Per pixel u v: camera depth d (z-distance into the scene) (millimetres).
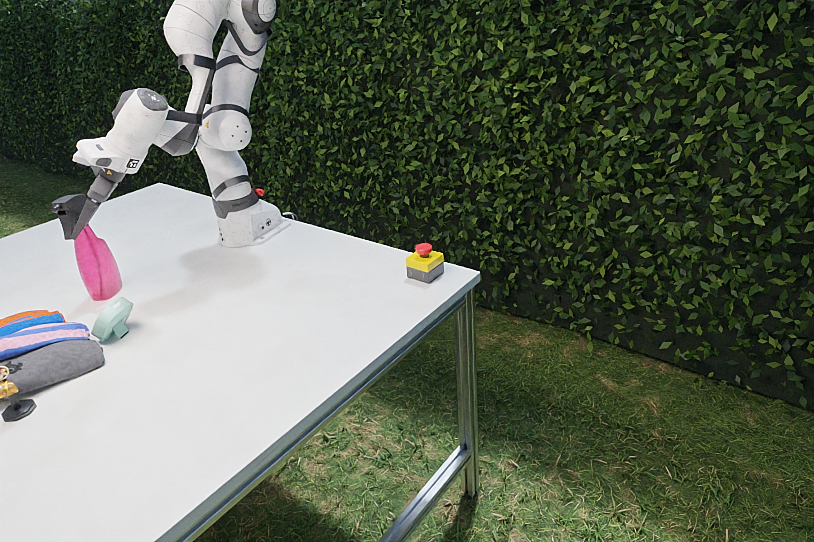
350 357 1129
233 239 1624
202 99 1349
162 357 1179
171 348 1206
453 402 2143
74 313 1369
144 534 802
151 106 1201
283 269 1487
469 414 1576
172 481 884
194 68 1335
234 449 933
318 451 1978
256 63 1504
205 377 1108
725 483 1733
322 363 1119
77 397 1085
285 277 1447
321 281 1414
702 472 1776
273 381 1081
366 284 1383
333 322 1246
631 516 1659
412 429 2036
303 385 1064
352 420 2100
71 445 971
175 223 1830
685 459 1821
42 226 1899
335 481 1856
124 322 1294
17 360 1113
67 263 1624
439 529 1670
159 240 1719
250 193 1614
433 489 1531
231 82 1472
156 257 1613
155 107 1207
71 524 827
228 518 1761
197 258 1587
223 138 1437
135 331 1276
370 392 2230
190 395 1064
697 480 1751
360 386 1129
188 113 1327
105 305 1392
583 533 1608
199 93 1344
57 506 858
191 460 919
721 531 1595
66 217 1295
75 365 1136
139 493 868
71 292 1466
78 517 837
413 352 2437
